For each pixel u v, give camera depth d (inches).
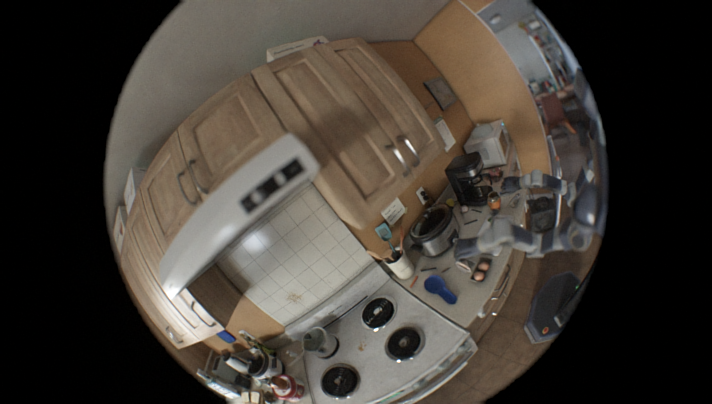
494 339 14.79
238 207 11.18
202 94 17.60
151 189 8.83
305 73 19.06
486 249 13.15
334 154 19.99
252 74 16.20
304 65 19.24
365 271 31.69
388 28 34.38
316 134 19.11
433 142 25.89
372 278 30.65
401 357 12.59
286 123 17.85
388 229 33.52
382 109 22.72
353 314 27.28
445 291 19.84
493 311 18.29
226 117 14.97
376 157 21.90
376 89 22.94
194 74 11.95
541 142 28.38
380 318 22.44
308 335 19.61
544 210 25.83
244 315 21.90
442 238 26.84
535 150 32.66
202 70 12.96
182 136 11.99
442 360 8.69
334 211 32.15
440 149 26.39
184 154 12.24
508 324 15.40
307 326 24.52
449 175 34.70
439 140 26.56
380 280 31.24
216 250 10.01
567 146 26.38
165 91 7.92
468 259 22.30
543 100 32.27
